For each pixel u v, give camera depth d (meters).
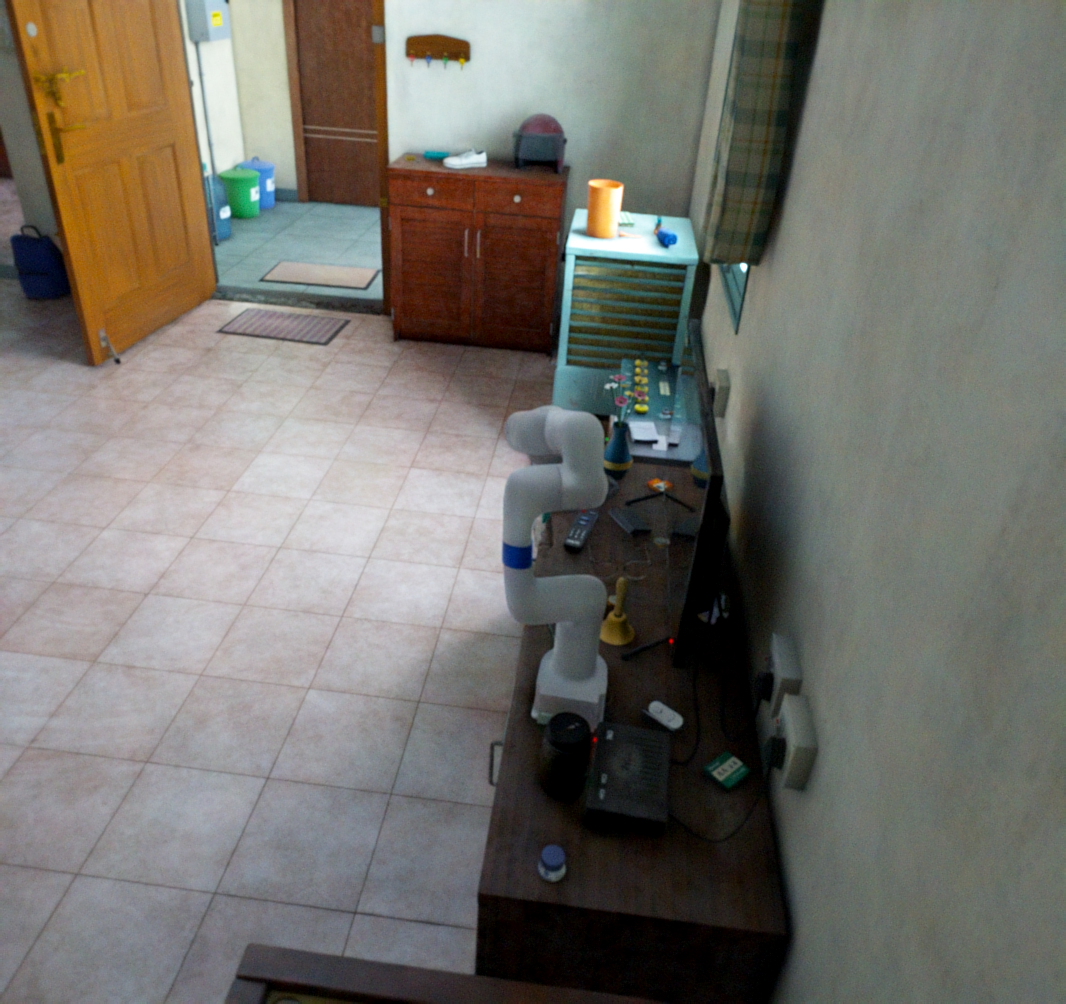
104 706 2.240
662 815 1.356
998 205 0.843
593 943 1.303
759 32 1.746
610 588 1.908
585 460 1.401
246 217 6.241
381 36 4.003
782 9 1.718
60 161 3.528
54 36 3.401
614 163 4.218
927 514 0.934
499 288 4.224
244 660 2.414
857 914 1.012
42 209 4.661
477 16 3.947
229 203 6.194
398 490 3.223
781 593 1.548
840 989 1.041
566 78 4.042
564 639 1.501
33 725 2.173
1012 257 0.802
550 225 4.033
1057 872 0.628
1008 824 0.702
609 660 1.710
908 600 0.961
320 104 6.375
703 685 1.665
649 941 1.284
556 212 3.999
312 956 1.067
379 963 1.064
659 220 3.290
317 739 2.189
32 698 2.249
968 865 0.760
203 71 5.767
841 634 1.183
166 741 2.155
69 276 3.734
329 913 1.796
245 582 2.707
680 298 3.172
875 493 1.107
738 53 1.867
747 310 2.241
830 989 1.075
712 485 1.401
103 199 3.828
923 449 0.965
